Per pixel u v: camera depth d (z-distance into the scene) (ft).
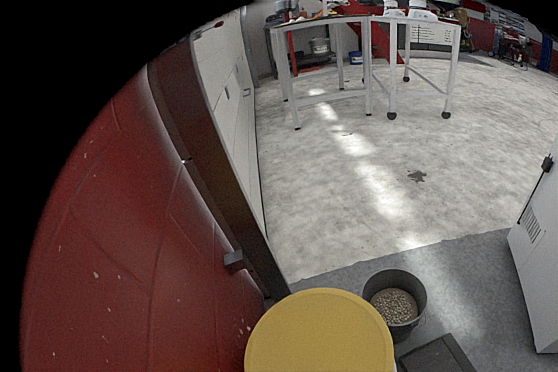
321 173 4.298
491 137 4.948
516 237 3.248
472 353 2.961
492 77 7.761
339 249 3.566
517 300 3.222
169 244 1.256
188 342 1.274
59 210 0.367
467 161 4.449
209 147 1.293
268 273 2.600
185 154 1.388
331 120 5.240
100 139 0.502
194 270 1.539
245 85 4.601
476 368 2.892
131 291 0.864
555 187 2.228
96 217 0.629
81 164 0.424
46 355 0.351
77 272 0.534
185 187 1.551
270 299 3.287
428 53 8.605
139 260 0.948
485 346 2.989
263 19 5.015
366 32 3.224
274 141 4.935
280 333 1.769
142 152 0.943
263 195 4.123
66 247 0.460
